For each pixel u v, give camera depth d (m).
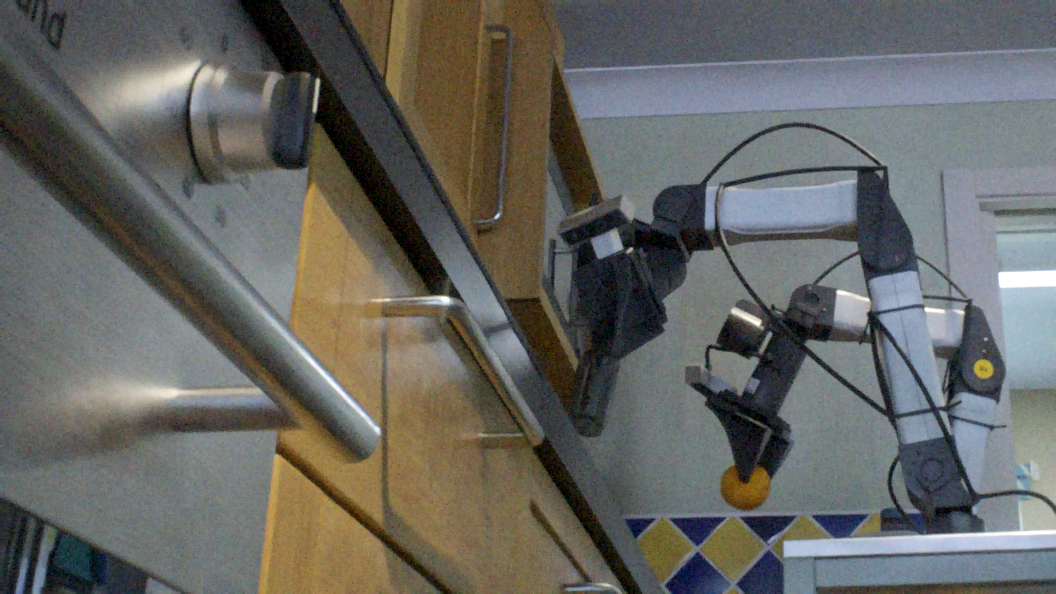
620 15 3.380
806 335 2.172
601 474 3.271
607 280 1.751
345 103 0.659
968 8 3.349
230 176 0.539
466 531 0.895
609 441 3.299
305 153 0.535
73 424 0.439
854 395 3.291
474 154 2.182
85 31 0.454
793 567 1.433
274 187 0.605
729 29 3.430
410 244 0.789
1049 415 5.606
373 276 0.731
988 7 3.345
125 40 0.480
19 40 0.308
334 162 0.679
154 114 0.499
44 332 0.425
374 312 0.731
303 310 0.633
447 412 0.861
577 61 3.558
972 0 3.320
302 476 0.625
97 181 0.343
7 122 0.314
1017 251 4.526
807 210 1.814
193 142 0.526
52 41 0.434
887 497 3.194
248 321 0.426
